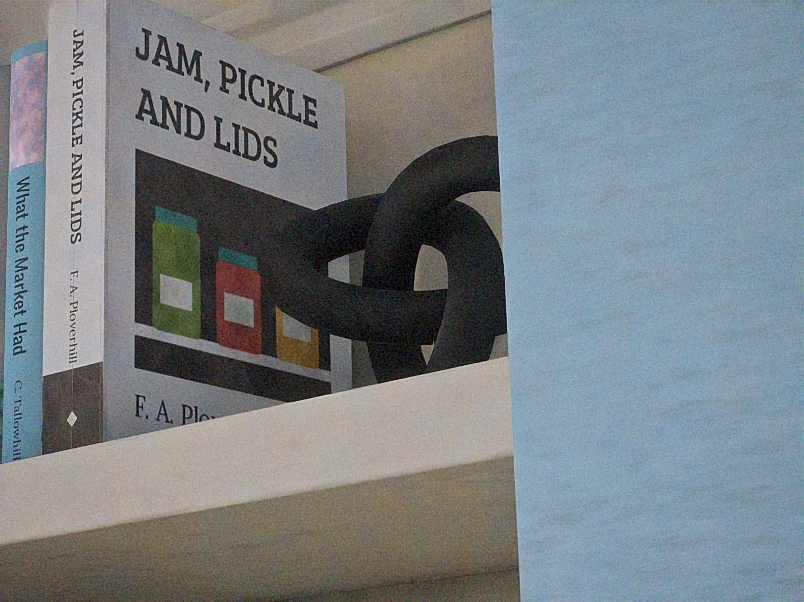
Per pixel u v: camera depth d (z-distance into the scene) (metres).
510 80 0.595
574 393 0.558
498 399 0.807
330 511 0.919
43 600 1.213
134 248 1.059
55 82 1.094
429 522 0.962
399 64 1.283
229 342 1.106
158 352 1.059
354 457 0.850
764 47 0.540
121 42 1.083
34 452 1.044
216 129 1.133
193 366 1.079
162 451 0.926
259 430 0.889
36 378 1.055
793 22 0.536
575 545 0.548
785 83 0.534
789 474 0.510
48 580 1.123
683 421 0.534
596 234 0.564
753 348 0.524
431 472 0.829
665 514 0.531
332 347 1.180
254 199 1.149
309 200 1.190
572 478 0.553
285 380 1.139
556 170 0.577
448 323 0.951
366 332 0.997
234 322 1.113
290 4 1.323
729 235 0.536
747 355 0.525
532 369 0.569
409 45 1.281
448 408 0.823
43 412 1.046
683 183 0.549
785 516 0.509
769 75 0.538
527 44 0.594
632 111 0.564
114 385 1.027
